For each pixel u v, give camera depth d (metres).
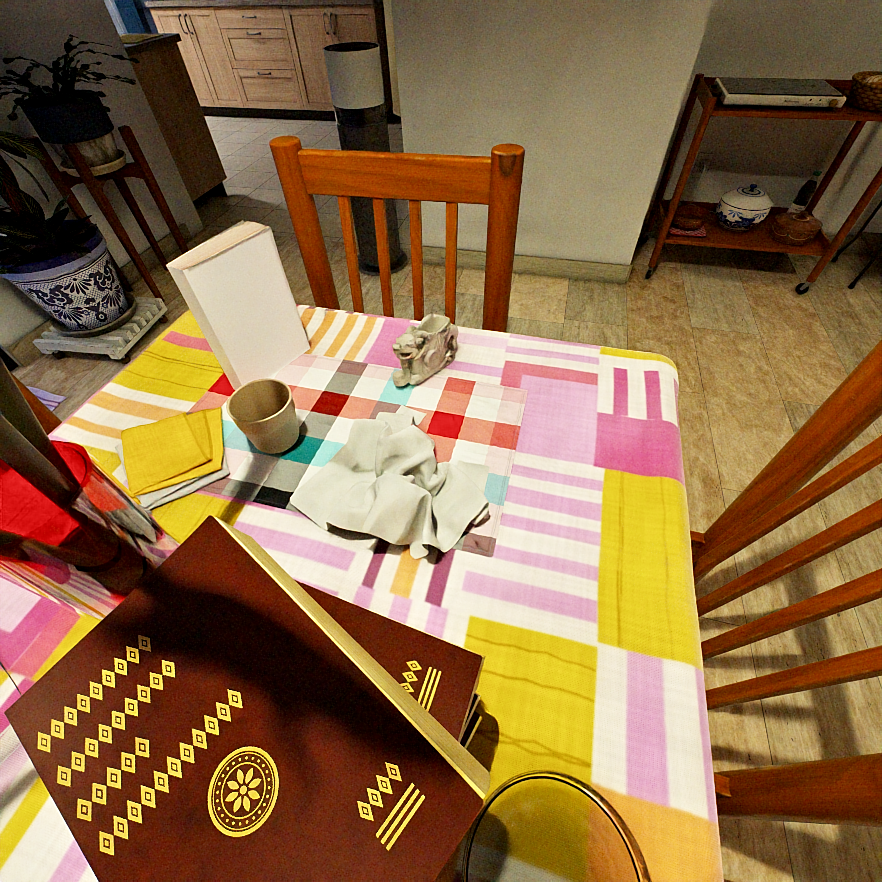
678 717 0.428
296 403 0.737
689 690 0.442
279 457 0.662
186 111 2.834
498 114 1.937
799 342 1.993
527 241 2.326
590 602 0.509
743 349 1.973
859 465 0.532
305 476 0.638
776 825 0.945
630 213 2.102
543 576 0.531
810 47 1.942
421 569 0.541
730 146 2.268
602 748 0.419
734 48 2.002
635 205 2.071
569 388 0.742
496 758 0.417
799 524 1.405
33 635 0.503
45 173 2.004
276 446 0.639
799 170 2.272
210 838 0.201
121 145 2.318
